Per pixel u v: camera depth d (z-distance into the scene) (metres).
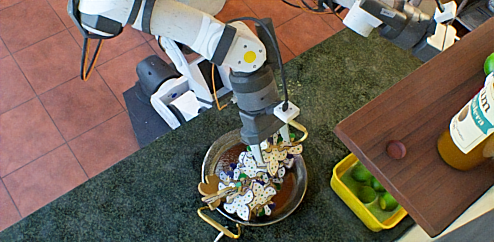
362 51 1.323
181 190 1.065
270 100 0.858
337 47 1.322
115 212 1.026
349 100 1.233
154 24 0.732
